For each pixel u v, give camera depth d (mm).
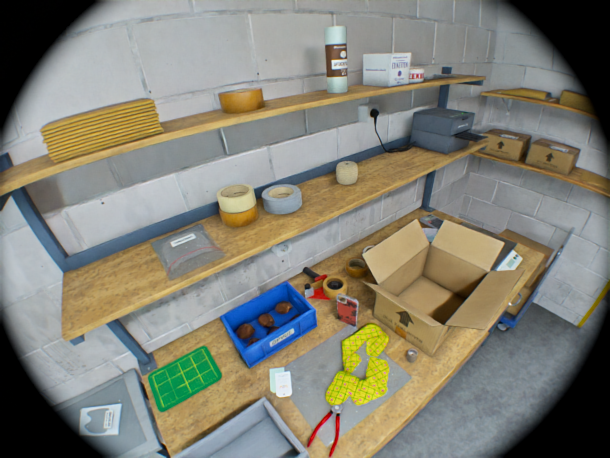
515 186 1832
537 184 1701
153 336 1002
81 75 552
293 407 816
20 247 617
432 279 1209
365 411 786
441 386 1438
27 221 565
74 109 576
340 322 1078
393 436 1256
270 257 1185
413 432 1390
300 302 1103
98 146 478
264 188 922
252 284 1194
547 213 1717
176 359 981
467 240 1045
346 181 951
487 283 896
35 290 685
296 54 843
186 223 812
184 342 1048
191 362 968
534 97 1321
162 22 598
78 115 474
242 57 753
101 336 869
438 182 1806
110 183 700
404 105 1258
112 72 589
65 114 568
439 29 1168
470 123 1144
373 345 967
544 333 1782
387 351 953
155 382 903
